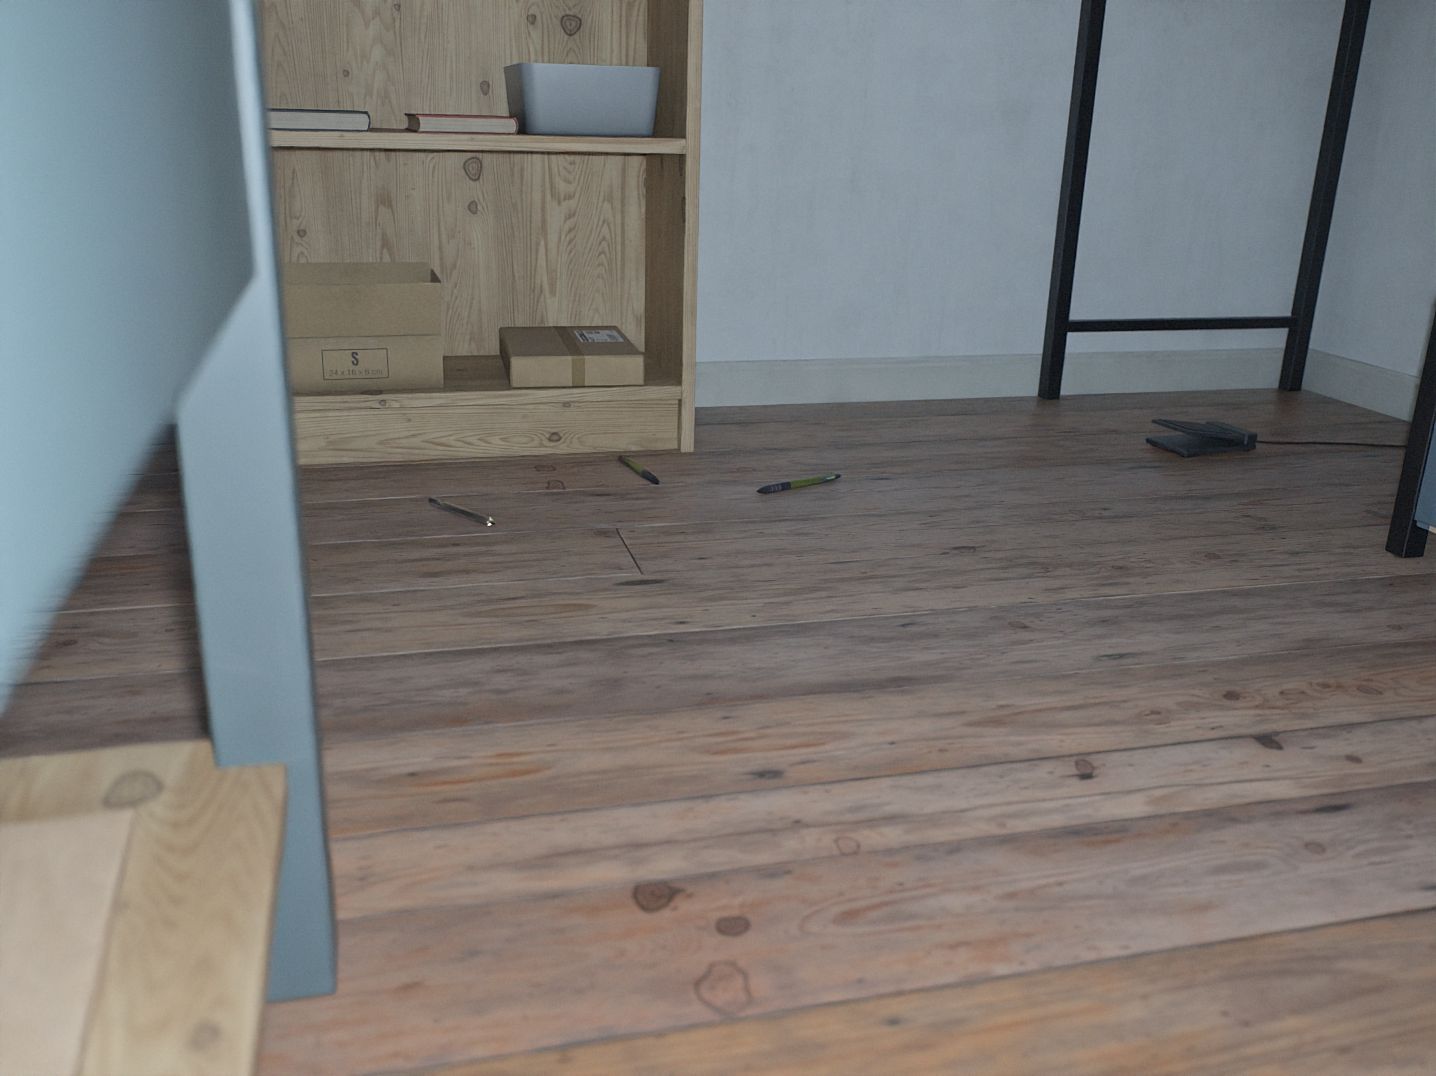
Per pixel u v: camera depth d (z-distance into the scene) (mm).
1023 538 1504
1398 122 2159
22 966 477
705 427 1988
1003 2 2046
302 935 687
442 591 1292
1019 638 1214
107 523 1469
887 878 827
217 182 443
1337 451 1945
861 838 872
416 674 1103
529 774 943
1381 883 836
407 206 1889
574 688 1084
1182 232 2262
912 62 2040
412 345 1718
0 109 188
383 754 966
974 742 1010
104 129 261
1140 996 722
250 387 588
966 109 2088
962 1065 666
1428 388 1417
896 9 2006
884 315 2168
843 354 2172
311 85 1803
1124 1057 675
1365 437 2039
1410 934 784
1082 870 841
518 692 1074
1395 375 2184
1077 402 2235
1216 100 2196
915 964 744
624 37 1890
